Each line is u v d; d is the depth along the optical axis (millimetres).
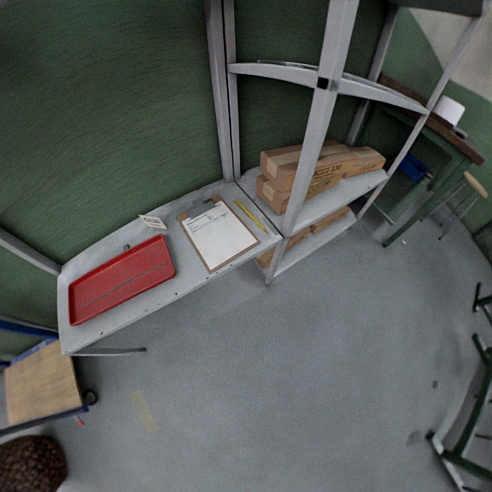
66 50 96
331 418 537
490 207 748
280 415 573
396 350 663
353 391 594
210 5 133
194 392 635
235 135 439
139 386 628
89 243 464
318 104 175
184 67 252
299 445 480
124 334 762
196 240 462
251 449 484
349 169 501
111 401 561
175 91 291
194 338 771
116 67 179
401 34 247
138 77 221
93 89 186
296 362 702
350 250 1001
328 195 552
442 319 693
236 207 524
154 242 459
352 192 566
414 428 392
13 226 230
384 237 1048
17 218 230
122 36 134
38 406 337
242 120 448
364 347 703
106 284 396
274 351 735
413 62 388
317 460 421
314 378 654
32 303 416
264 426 548
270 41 259
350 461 385
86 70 148
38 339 566
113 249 458
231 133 431
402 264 931
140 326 791
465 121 653
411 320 735
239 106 403
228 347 751
